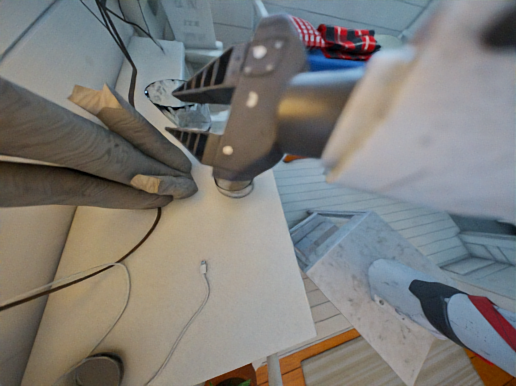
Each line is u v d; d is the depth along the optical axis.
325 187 0.979
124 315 0.187
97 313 0.183
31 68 0.206
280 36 0.060
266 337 0.201
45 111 0.086
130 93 0.298
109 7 0.384
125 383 0.164
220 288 0.216
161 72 0.403
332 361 0.596
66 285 0.154
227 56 0.085
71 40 0.269
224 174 0.081
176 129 0.114
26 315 0.165
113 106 0.122
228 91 0.088
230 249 0.241
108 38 0.361
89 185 0.133
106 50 0.348
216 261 0.230
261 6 0.721
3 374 0.145
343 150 0.050
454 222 1.045
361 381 0.585
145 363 0.172
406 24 1.054
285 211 0.852
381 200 1.014
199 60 0.867
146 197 0.196
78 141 0.103
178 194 0.225
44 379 0.155
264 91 0.065
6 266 0.158
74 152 0.104
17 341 0.156
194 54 0.766
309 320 0.218
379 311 0.323
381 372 0.608
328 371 0.580
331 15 0.942
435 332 0.254
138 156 0.157
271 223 0.272
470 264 0.857
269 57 0.063
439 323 0.226
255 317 0.209
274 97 0.063
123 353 0.173
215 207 0.267
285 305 0.221
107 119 0.127
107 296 0.191
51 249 0.195
